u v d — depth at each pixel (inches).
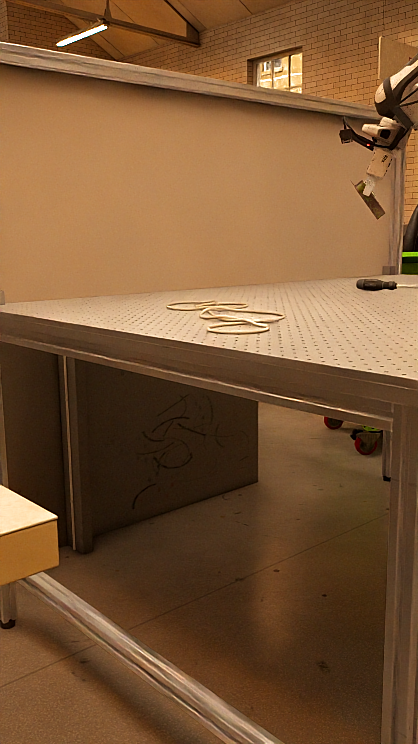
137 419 101.68
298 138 97.49
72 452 92.38
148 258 83.96
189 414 108.11
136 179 81.41
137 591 83.91
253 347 42.60
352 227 107.49
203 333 48.93
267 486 118.25
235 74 513.87
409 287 80.93
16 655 71.39
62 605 64.55
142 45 579.92
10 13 549.54
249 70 506.77
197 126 86.04
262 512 107.23
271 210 95.99
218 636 74.30
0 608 76.34
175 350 46.27
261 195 94.42
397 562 35.58
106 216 79.50
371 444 133.53
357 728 60.24
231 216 91.50
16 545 13.70
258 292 82.71
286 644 72.69
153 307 67.04
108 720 61.63
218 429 112.58
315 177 100.73
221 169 89.37
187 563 90.90
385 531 99.85
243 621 77.11
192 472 110.10
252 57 499.65
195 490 111.03
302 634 74.47
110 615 78.68
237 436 115.63
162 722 61.29
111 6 543.83
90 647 72.61
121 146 79.55
